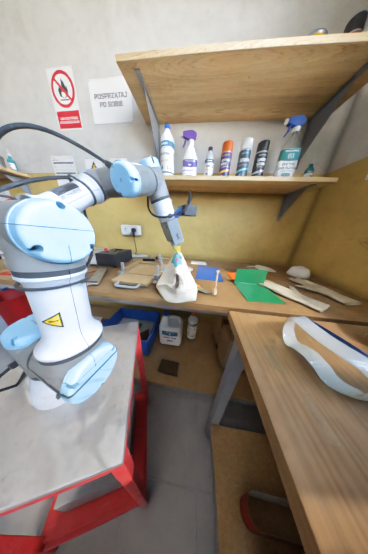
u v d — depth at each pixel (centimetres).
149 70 48.7
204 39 60.1
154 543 41.2
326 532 9.9
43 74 72.9
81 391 18.1
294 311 40.3
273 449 15.4
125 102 73.0
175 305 43.8
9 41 69.1
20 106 80.5
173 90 55.6
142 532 42.8
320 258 72.2
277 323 34.6
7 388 26.2
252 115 65.6
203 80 51.1
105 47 65.5
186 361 84.9
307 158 71.9
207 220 92.4
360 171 56.7
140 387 84.6
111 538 41.5
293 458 13.6
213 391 69.5
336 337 28.8
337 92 51.6
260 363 23.8
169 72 49.0
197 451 60.5
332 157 70.0
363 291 52.2
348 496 11.4
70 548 39.6
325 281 68.2
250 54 42.4
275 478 44.6
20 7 63.5
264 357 25.0
